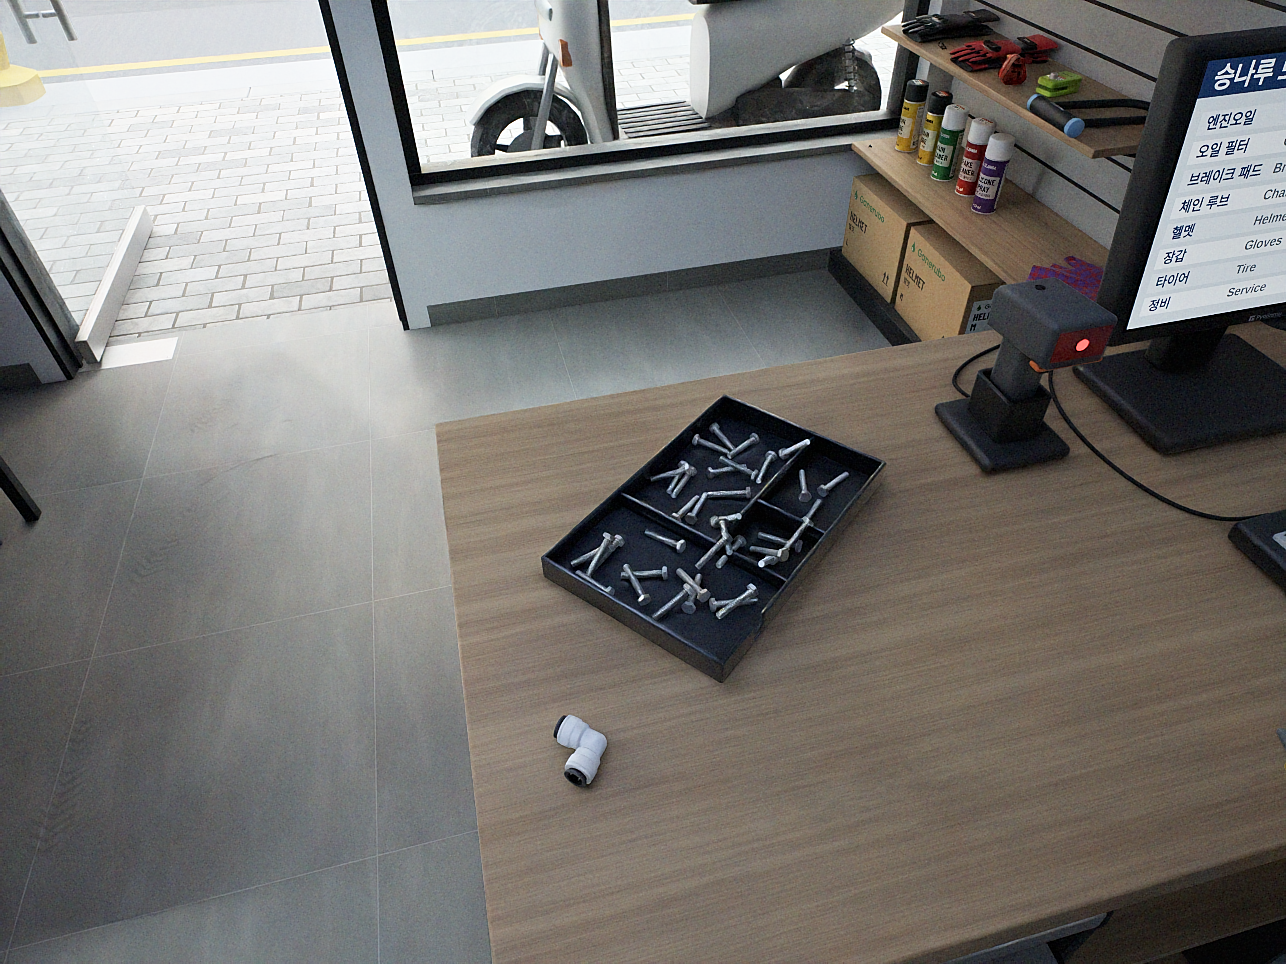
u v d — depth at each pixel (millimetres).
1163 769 615
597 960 527
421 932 1395
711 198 2730
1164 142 708
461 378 2560
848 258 2890
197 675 1780
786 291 2906
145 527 2110
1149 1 1892
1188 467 855
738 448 873
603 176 2569
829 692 668
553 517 819
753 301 2861
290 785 1592
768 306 2835
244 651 1823
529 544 793
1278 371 937
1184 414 884
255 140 4046
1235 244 779
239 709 1716
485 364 2613
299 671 1782
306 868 1477
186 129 4168
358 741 1657
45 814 1560
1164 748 627
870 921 541
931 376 979
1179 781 608
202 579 1979
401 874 1466
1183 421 875
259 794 1580
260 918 1417
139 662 1807
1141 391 914
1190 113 692
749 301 2862
